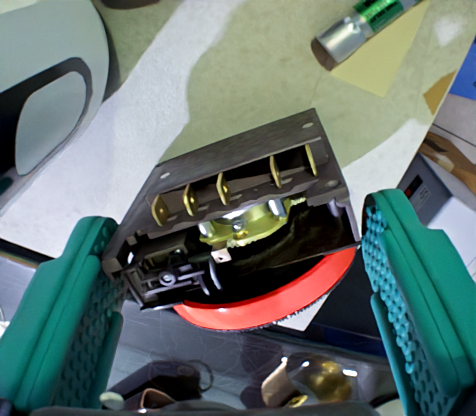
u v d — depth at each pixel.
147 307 0.118
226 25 0.133
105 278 0.113
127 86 0.147
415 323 0.075
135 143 0.160
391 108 0.146
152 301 0.120
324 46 0.124
